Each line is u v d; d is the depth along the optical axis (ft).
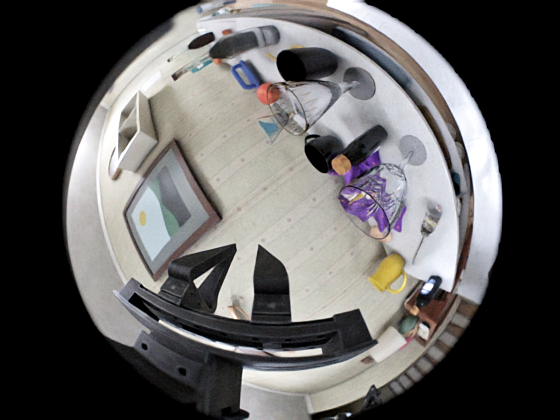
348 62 0.413
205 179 1.425
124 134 1.037
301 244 1.484
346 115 0.809
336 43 0.326
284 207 1.477
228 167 1.444
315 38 0.363
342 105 0.762
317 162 1.286
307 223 1.490
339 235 1.513
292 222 1.480
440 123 0.630
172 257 1.300
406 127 0.456
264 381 1.394
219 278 0.324
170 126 1.384
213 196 1.429
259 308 0.176
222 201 1.436
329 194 1.511
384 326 1.581
